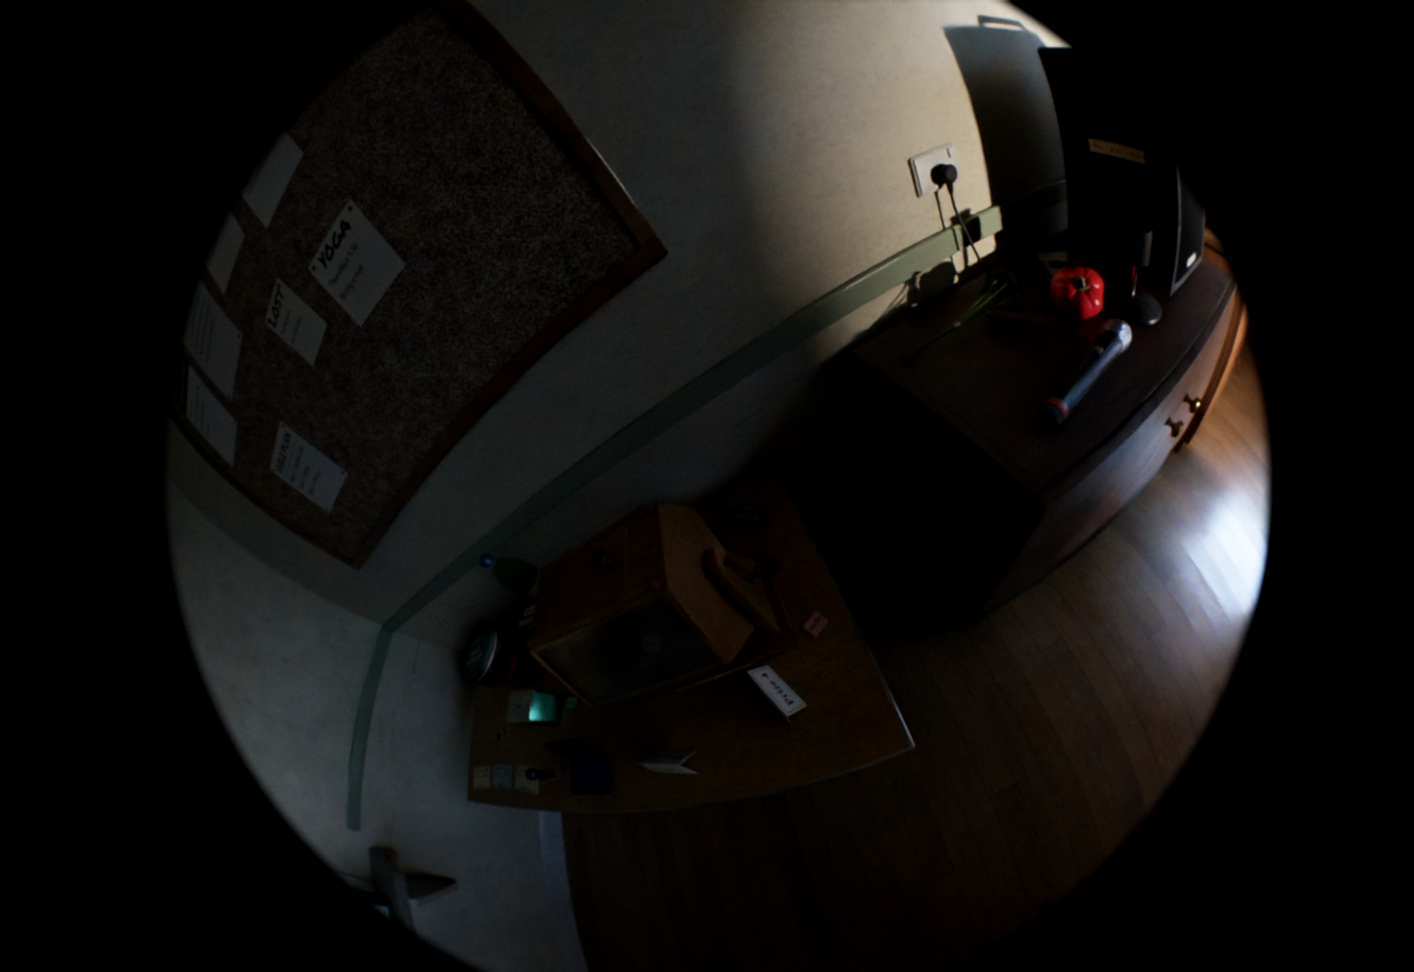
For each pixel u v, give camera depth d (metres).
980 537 0.452
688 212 0.398
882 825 0.608
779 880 0.607
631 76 0.255
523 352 0.457
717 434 0.687
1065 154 0.253
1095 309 0.296
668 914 0.611
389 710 0.768
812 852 0.636
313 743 0.433
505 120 0.246
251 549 0.513
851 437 0.786
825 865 0.592
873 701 0.372
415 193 0.265
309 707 0.498
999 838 0.412
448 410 0.490
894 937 0.327
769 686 0.425
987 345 0.418
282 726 0.361
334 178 0.189
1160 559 0.520
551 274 0.401
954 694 0.741
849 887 0.513
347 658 0.732
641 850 0.827
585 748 0.486
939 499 0.553
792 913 0.509
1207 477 0.455
